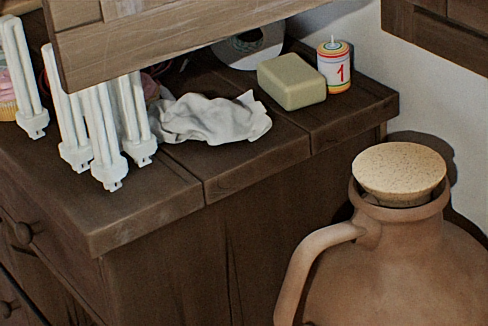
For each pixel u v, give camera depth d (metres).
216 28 0.887
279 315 0.968
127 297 1.125
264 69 1.221
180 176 1.097
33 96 1.165
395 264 0.992
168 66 1.310
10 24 1.107
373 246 0.991
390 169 0.978
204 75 1.296
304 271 0.948
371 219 0.971
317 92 1.192
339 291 1.010
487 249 1.188
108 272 1.094
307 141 1.152
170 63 1.319
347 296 1.002
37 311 1.269
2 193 1.385
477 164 1.140
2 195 1.390
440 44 1.098
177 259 1.145
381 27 1.177
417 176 0.963
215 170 1.101
